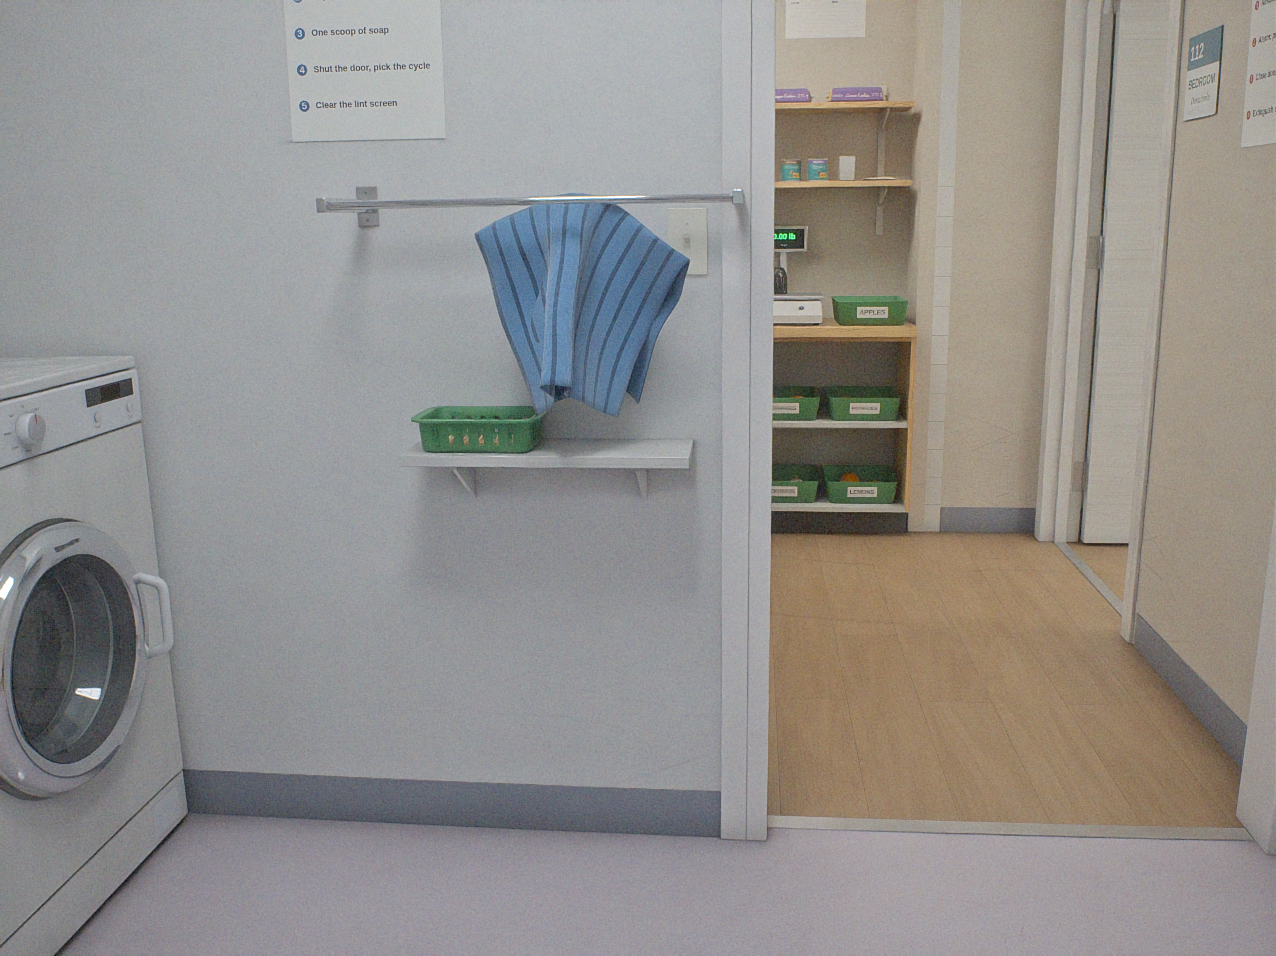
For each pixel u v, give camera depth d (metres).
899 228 4.273
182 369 2.060
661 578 2.058
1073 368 3.921
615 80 1.868
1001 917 1.891
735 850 2.115
